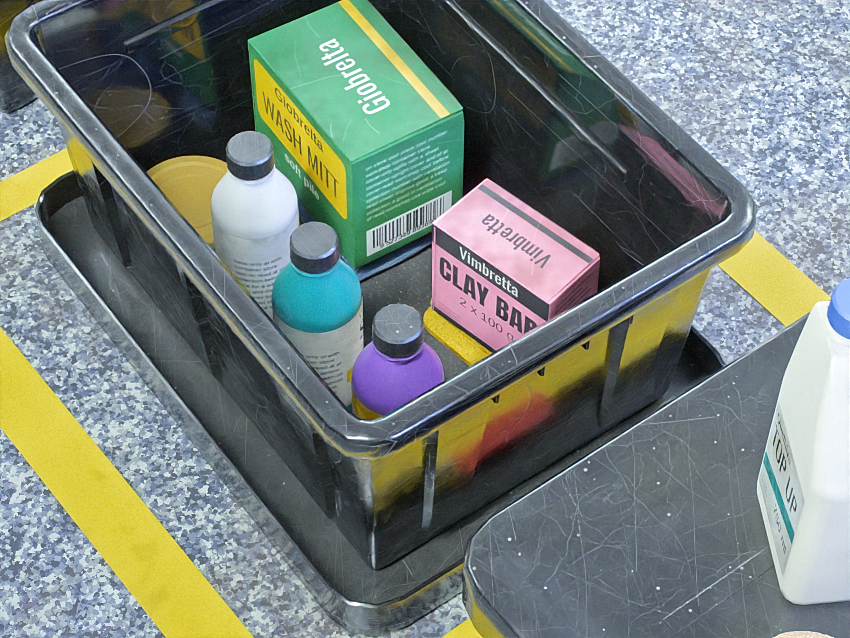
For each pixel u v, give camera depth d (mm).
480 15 1527
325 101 1507
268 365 1289
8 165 1690
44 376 1559
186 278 1401
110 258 1614
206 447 1490
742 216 1356
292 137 1554
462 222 1458
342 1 1570
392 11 1635
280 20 1608
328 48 1540
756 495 1233
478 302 1481
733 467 1245
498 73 1540
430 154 1516
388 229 1552
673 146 1396
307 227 1385
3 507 1487
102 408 1541
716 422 1258
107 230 1544
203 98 1610
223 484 1501
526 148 1552
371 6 1567
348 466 1329
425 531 1429
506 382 1284
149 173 1595
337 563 1446
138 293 1593
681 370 1552
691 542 1213
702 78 1757
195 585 1448
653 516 1223
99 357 1570
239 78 1620
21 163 1691
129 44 1523
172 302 1518
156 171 1596
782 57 1773
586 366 1394
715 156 1702
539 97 1500
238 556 1464
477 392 1272
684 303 1419
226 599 1442
